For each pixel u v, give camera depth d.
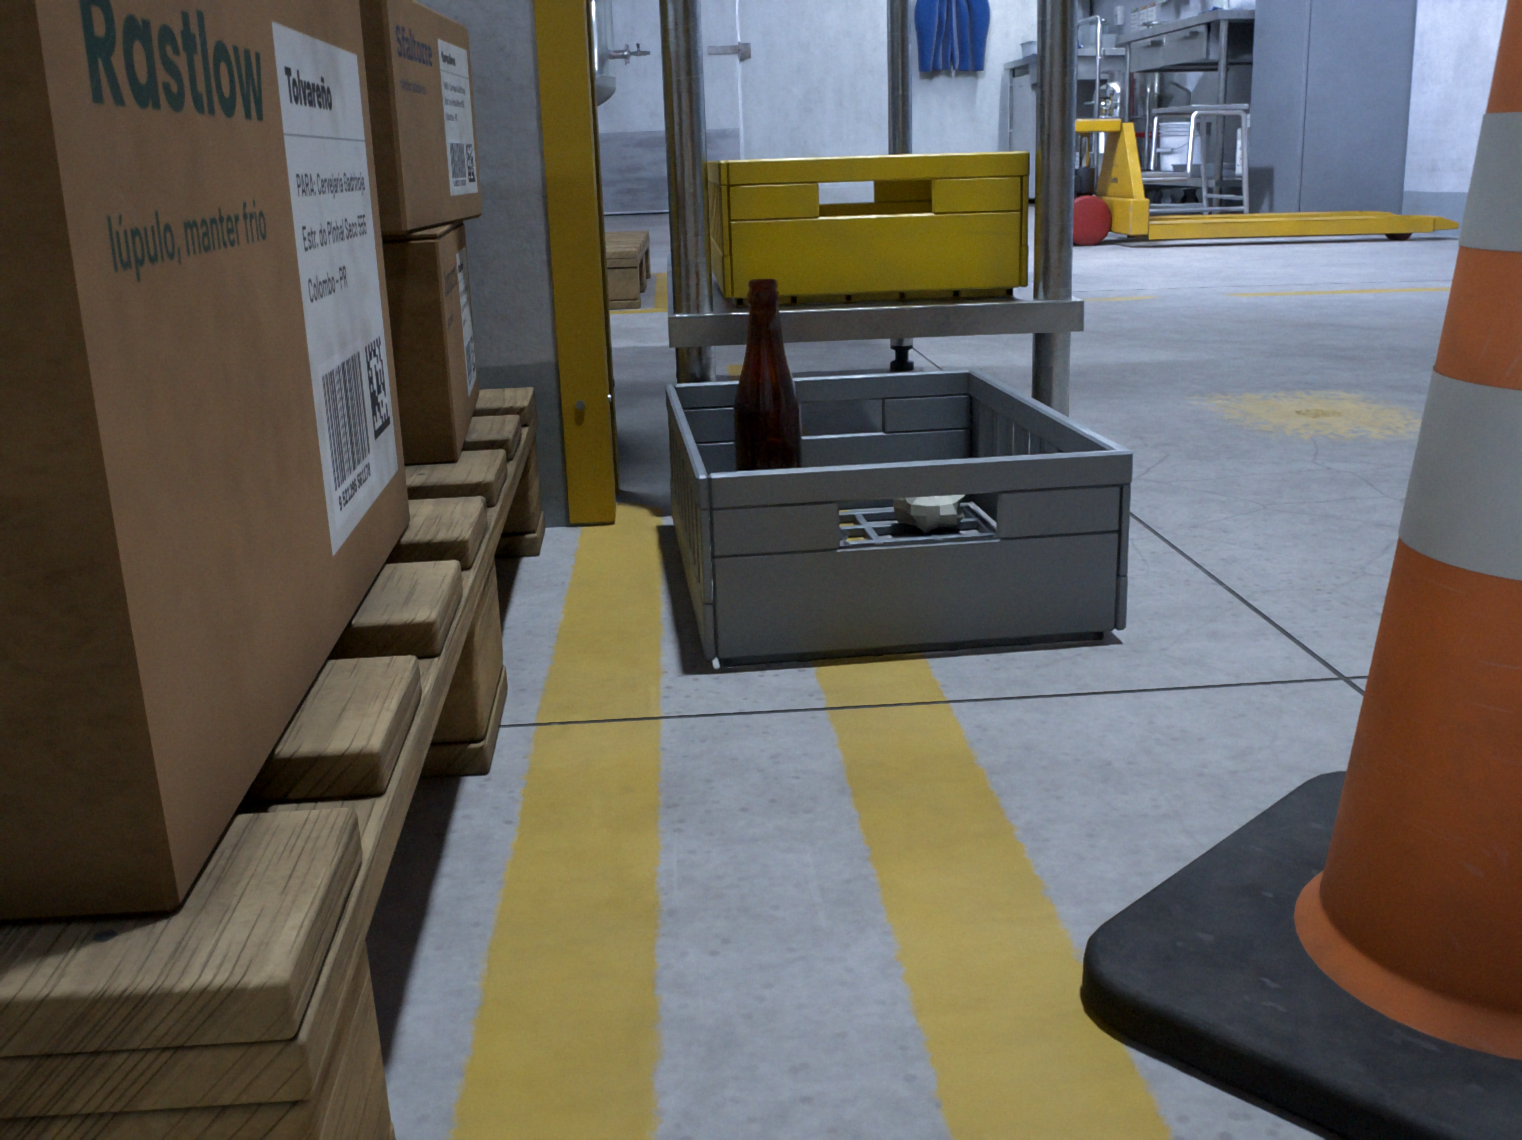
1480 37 4.846
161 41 0.413
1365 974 0.532
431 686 0.617
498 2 1.221
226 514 0.457
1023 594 0.966
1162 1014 0.530
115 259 0.369
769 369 2.321
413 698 0.579
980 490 0.942
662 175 9.345
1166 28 6.317
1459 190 5.052
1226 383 2.045
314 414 0.590
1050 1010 0.568
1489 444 0.476
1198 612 1.047
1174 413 1.828
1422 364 2.170
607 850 0.716
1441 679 0.499
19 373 0.343
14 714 0.368
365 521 0.685
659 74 9.163
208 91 0.459
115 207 0.370
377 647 0.647
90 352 0.349
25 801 0.375
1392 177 5.432
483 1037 0.563
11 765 0.372
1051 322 1.333
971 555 0.954
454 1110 0.519
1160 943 0.573
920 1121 0.505
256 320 0.506
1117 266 4.124
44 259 0.336
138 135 0.390
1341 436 1.654
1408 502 0.522
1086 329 2.703
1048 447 1.110
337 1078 0.406
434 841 0.731
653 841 0.724
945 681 0.929
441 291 0.950
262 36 0.532
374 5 0.883
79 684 0.367
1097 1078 0.525
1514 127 0.460
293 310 0.562
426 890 0.681
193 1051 0.363
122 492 0.366
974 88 9.400
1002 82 9.400
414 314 0.951
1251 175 5.841
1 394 0.344
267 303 0.522
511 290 1.293
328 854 0.424
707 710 0.894
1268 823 0.671
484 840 0.731
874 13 9.224
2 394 0.344
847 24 9.234
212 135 0.461
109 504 0.357
